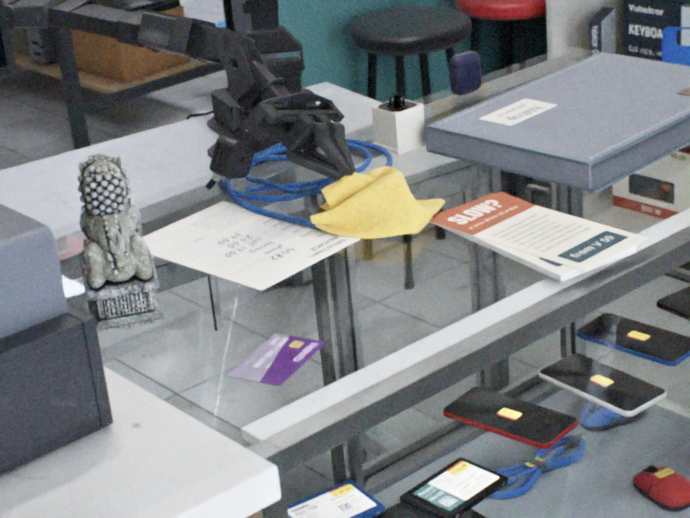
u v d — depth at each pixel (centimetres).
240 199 163.3
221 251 151.9
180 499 109.2
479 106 178.3
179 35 159.6
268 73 160.5
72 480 113.0
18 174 221.1
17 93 546.9
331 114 162.4
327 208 156.7
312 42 350.8
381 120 175.2
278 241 153.1
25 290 113.7
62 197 210.3
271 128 155.1
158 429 119.1
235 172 163.0
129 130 494.7
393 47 336.2
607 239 144.8
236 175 163.4
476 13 360.2
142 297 137.3
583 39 360.8
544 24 391.8
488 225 150.6
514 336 132.5
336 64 357.8
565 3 352.8
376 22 346.0
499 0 357.8
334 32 354.6
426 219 152.2
